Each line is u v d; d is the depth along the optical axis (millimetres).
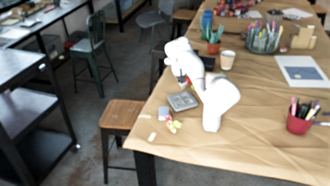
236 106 1509
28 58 1783
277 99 1549
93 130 2675
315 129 1333
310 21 2545
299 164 1158
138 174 1510
